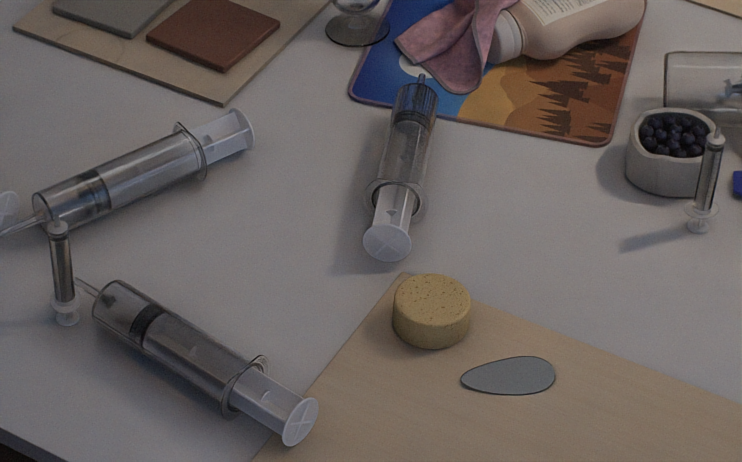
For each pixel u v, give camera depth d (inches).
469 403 57.21
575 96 69.71
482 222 64.12
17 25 72.11
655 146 65.18
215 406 56.99
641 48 72.56
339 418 56.55
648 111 66.49
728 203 65.33
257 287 61.22
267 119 68.27
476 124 68.33
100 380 57.69
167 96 69.18
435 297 59.16
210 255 62.37
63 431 55.97
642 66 71.62
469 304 59.01
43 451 55.50
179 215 63.92
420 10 73.84
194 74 69.91
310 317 60.19
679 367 58.90
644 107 69.56
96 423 56.28
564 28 70.14
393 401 57.18
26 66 70.41
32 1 73.84
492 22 69.46
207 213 64.05
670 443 56.13
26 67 70.36
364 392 57.44
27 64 70.51
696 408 57.30
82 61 70.76
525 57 71.56
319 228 63.62
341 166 66.27
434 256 62.68
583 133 67.96
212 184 65.27
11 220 62.95
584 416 56.91
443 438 56.04
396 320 59.10
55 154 66.32
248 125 65.49
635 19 71.61
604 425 56.64
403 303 58.90
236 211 64.18
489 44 69.65
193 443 55.78
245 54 70.81
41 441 55.62
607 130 68.14
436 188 65.47
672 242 63.61
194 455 55.40
